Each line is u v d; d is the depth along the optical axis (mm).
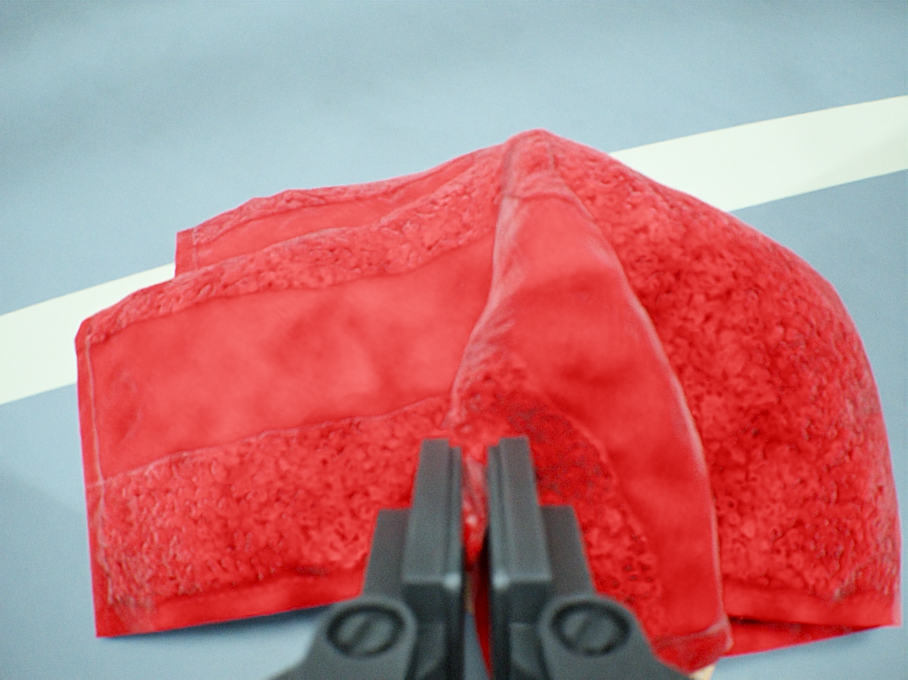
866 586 124
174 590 138
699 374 136
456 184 172
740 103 217
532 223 132
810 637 131
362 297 163
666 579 113
